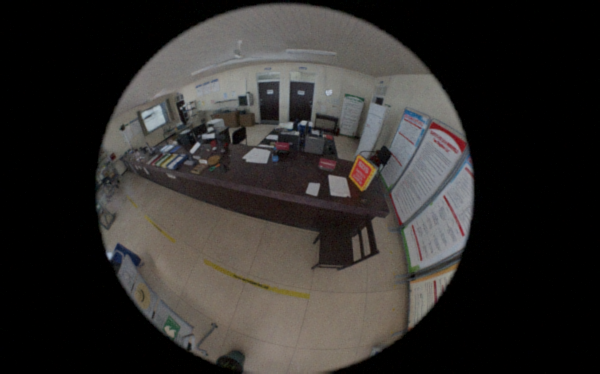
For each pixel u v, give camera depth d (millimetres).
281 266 1397
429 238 882
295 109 4630
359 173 1149
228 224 1792
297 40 1282
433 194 1042
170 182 1988
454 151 559
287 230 1768
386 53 834
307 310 994
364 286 1124
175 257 1279
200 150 1780
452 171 621
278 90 4144
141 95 1718
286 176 1292
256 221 1859
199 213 1892
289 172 1341
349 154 3482
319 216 1464
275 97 4397
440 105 647
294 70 3325
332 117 4046
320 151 1641
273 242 1631
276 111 4868
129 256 810
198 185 1691
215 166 1401
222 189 1572
